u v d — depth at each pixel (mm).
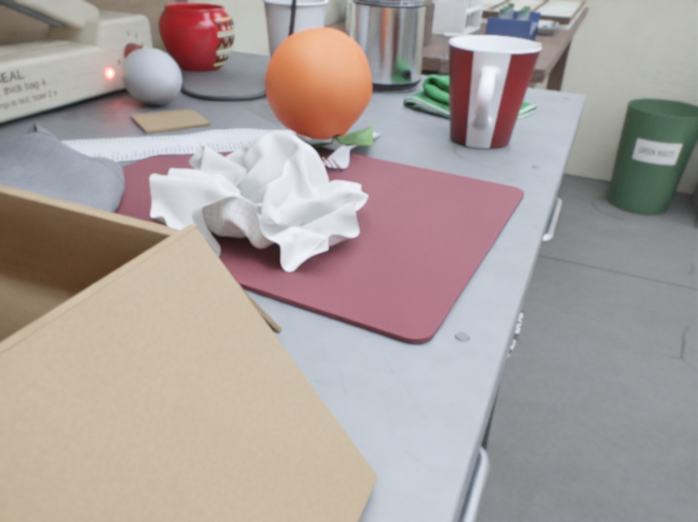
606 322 1855
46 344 155
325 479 208
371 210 459
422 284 365
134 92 679
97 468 152
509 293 367
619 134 2830
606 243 2335
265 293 352
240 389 196
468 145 614
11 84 600
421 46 802
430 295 354
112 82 721
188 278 199
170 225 365
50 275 253
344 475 216
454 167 561
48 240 243
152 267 190
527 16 1369
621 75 2719
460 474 243
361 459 226
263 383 205
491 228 438
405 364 303
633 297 1991
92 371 161
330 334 323
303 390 218
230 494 178
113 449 157
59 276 251
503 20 1238
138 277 184
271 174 432
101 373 163
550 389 1570
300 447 206
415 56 795
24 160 445
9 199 242
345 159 542
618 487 1302
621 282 2074
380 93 806
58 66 646
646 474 1337
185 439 174
